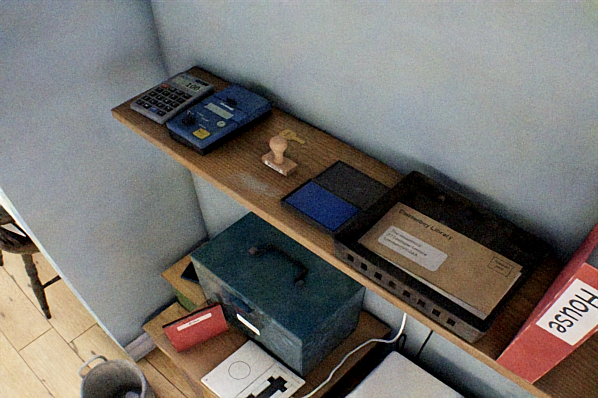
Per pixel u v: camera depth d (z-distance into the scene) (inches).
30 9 34.57
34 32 36.00
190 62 44.35
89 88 43.15
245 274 43.18
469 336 25.27
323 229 30.75
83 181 49.01
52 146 43.78
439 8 24.27
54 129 42.89
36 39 36.50
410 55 27.61
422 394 44.14
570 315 19.02
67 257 53.32
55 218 48.92
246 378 46.27
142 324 72.65
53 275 86.79
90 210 52.01
